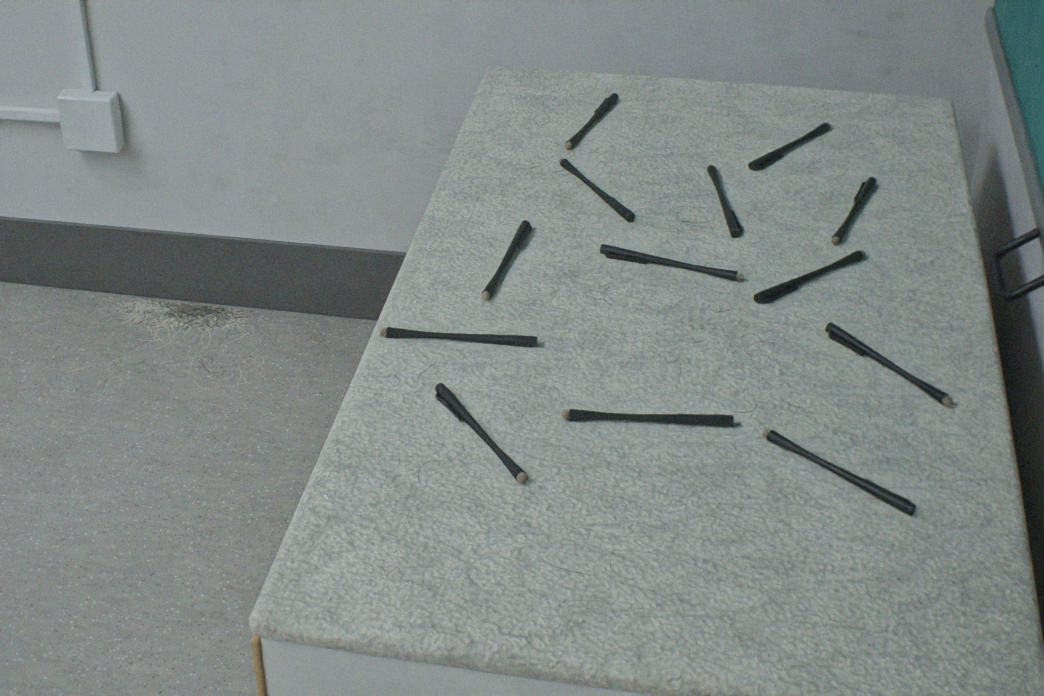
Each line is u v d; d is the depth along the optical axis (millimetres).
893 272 1280
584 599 971
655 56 1771
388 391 1172
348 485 1079
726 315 1237
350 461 1102
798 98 1572
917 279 1269
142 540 1710
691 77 1774
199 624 1593
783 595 963
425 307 1269
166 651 1561
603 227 1366
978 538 995
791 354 1187
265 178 1996
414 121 1897
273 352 2014
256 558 1677
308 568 1008
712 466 1076
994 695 878
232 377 1971
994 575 964
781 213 1372
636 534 1020
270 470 1806
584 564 998
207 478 1799
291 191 1997
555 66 1810
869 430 1101
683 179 1434
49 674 1538
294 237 2035
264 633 973
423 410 1149
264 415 1899
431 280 1304
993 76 1648
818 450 1085
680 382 1163
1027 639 914
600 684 924
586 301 1265
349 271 2034
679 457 1087
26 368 2008
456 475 1083
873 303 1241
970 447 1077
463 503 1057
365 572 1002
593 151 1490
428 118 1890
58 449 1858
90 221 2105
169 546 1699
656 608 960
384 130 1914
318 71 1893
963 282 1261
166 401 1933
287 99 1925
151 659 1552
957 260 1291
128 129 2008
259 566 1666
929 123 1512
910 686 889
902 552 989
